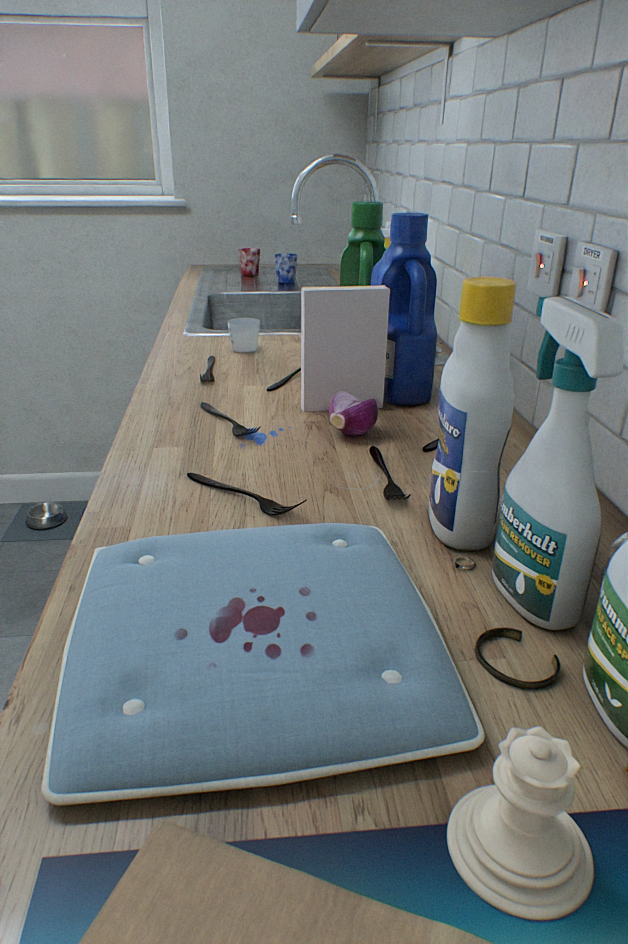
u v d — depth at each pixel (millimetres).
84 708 457
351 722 448
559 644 568
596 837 406
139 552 634
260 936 349
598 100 789
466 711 470
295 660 490
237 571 591
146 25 2179
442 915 364
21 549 2358
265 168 2230
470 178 1234
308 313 992
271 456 905
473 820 396
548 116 917
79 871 385
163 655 495
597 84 790
